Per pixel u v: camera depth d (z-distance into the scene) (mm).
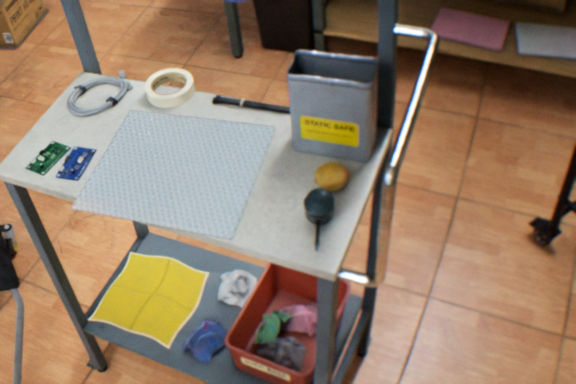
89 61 1452
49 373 1896
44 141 1348
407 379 1519
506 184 1813
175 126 1257
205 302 1628
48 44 3213
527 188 1773
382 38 972
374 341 1629
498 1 2129
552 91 1997
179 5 3116
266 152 1135
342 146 1047
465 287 1635
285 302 1545
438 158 1981
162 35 2972
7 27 3211
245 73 2599
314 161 1084
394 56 985
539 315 1487
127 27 3109
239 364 1434
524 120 1957
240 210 1061
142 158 1222
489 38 1997
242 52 2673
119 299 1719
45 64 3090
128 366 1833
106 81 1421
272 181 1083
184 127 1248
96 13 3292
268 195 1065
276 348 1418
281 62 2580
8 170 1317
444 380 1478
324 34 2331
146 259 1786
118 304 1708
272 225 1018
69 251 2217
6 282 2067
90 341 1736
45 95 2909
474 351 1498
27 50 3232
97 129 1323
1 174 1316
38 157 1304
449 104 2127
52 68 3047
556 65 1821
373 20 2278
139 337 1616
